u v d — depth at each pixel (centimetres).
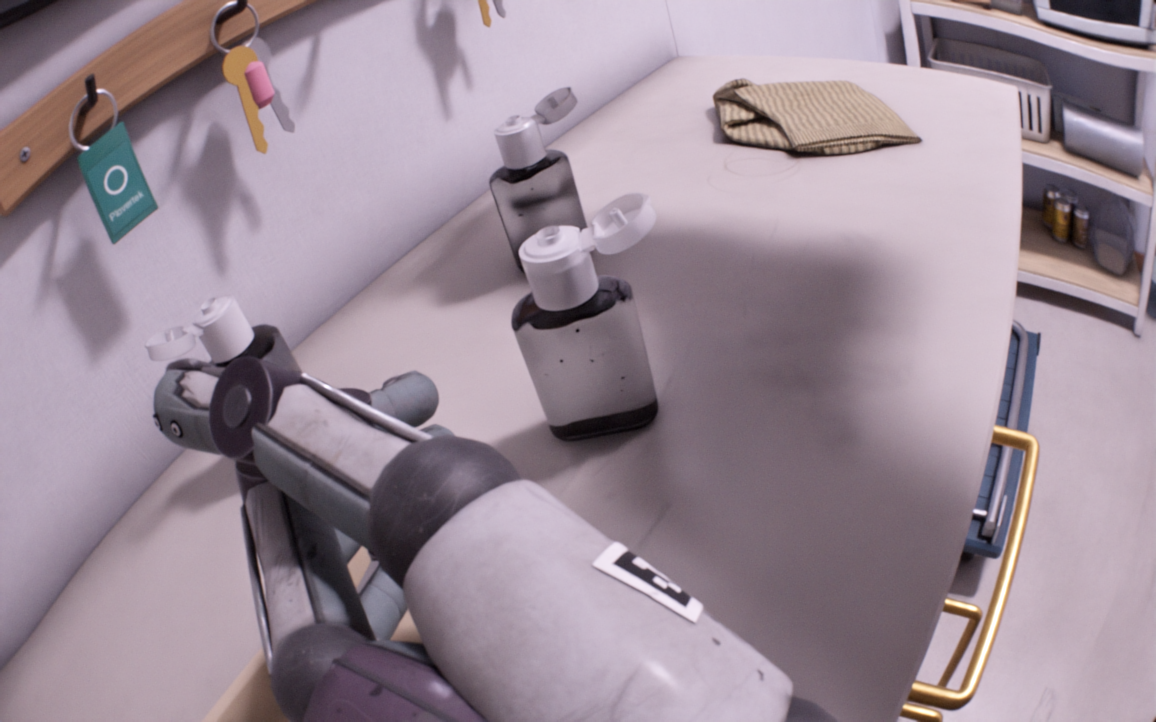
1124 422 110.5
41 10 19.7
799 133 41.4
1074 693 72.9
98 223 27.0
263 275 36.1
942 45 148.7
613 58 57.4
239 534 27.3
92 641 23.5
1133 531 89.6
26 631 24.1
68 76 22.5
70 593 26.3
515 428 28.2
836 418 24.1
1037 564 98.6
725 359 28.2
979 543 94.7
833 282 30.2
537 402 29.1
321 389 10.4
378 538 8.3
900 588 18.2
